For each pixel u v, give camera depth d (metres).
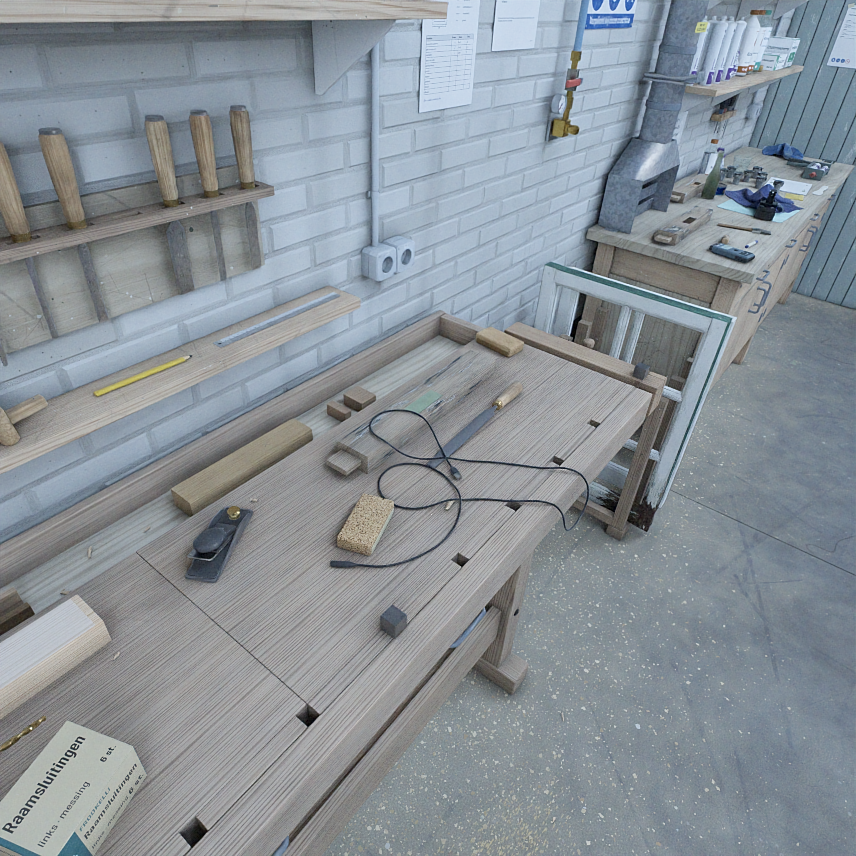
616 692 1.770
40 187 0.838
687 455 2.695
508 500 1.117
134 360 1.059
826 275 4.097
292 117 1.118
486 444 1.254
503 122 1.664
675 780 1.581
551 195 2.068
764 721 1.723
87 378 1.004
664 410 1.923
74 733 0.678
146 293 1.013
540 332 1.669
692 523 2.351
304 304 1.280
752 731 1.698
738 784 1.582
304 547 1.005
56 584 0.992
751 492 2.517
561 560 2.165
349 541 0.989
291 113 1.115
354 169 1.297
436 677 1.434
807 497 2.511
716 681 1.816
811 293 4.202
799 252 3.486
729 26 2.367
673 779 1.583
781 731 1.702
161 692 0.794
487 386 1.433
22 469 0.979
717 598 2.066
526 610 1.984
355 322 1.504
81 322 0.946
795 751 1.659
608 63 2.010
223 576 0.949
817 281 4.148
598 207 2.441
